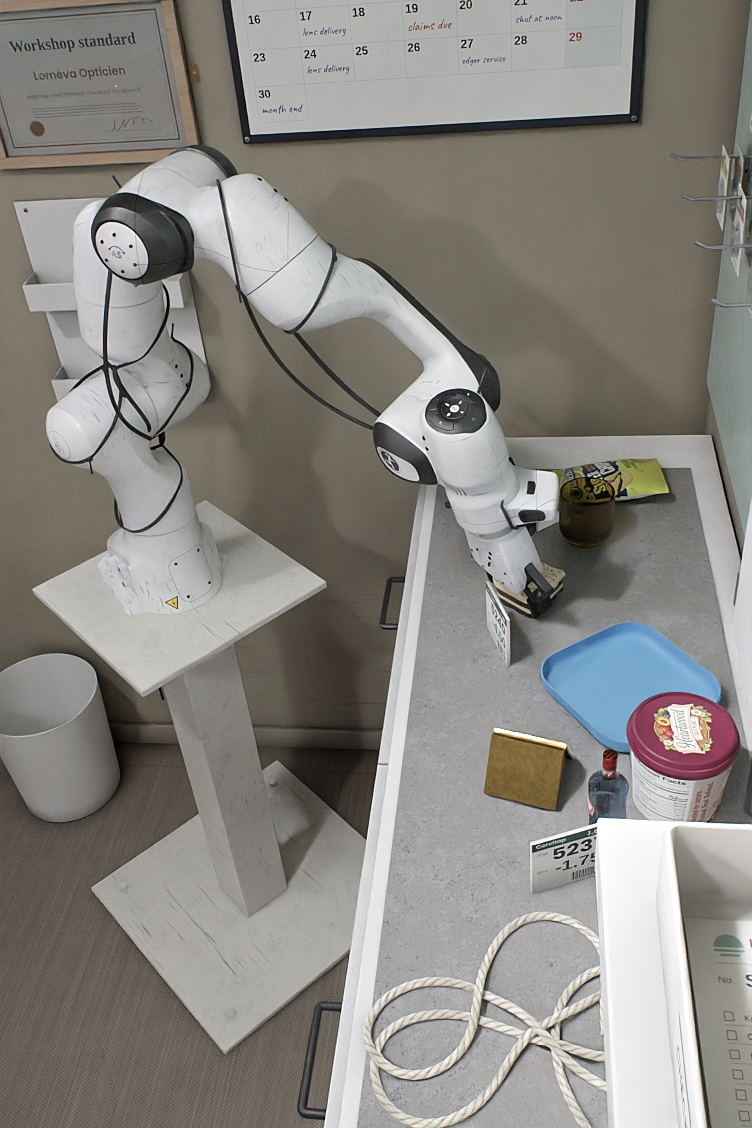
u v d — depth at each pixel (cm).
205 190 124.3
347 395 194.0
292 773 247.1
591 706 133.4
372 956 109.6
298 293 122.4
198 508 189.8
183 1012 203.5
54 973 212.3
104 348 131.4
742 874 45.2
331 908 216.9
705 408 187.1
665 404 187.6
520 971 106.7
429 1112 96.8
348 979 111.1
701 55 153.1
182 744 195.1
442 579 155.7
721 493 166.6
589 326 180.3
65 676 245.2
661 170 163.5
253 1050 196.4
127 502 156.9
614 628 141.5
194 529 164.0
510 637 144.8
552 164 164.9
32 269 186.2
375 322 184.5
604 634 141.2
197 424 201.8
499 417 193.0
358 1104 98.0
